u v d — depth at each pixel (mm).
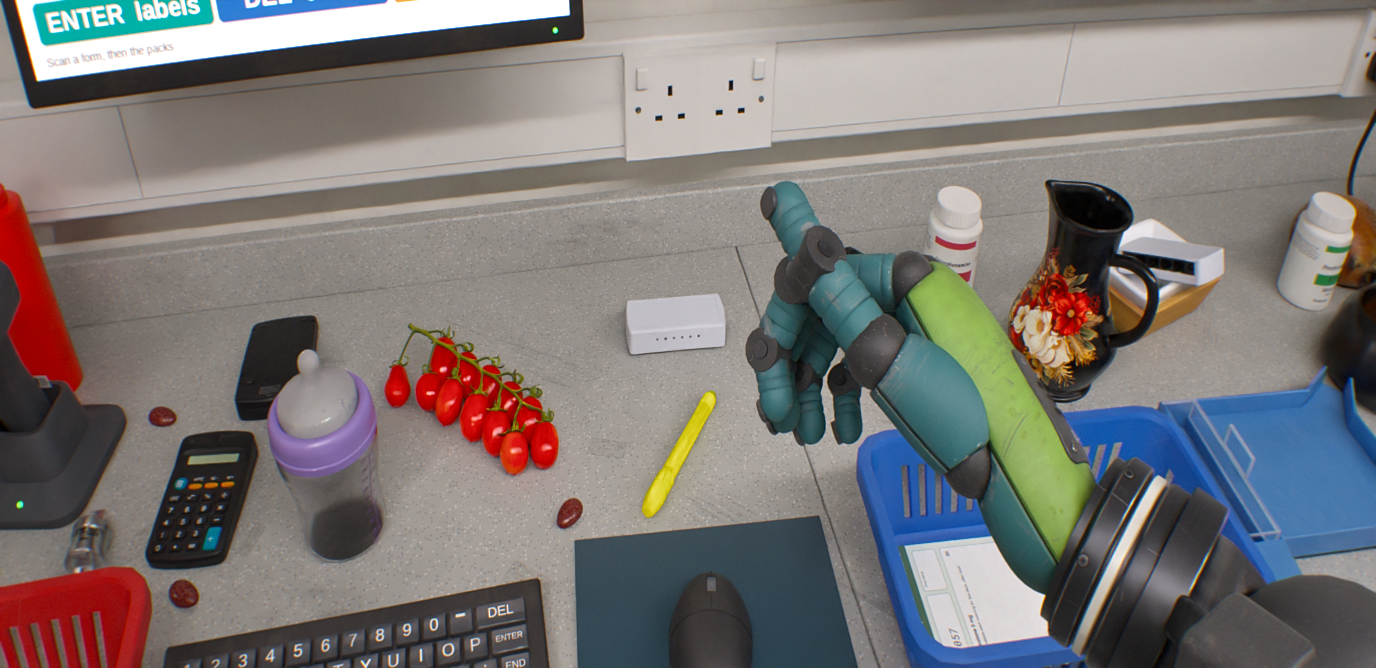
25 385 726
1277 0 988
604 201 975
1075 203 834
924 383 323
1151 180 1102
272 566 720
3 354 698
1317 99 1121
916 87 953
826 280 336
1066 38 960
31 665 618
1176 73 1007
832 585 713
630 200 979
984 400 323
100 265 895
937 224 926
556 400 857
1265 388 880
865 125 963
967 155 1052
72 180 825
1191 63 1004
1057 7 947
